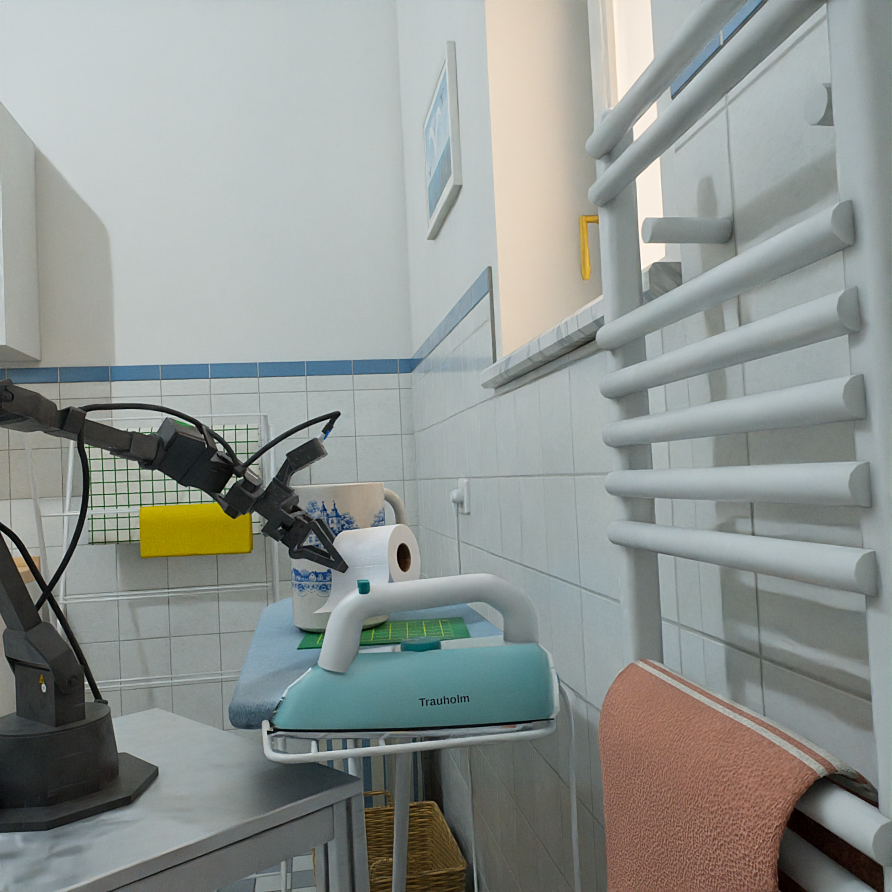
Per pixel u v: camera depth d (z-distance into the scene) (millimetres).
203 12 2704
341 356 2727
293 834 852
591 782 1104
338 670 813
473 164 1706
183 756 1019
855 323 399
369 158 2771
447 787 2350
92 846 772
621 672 672
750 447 675
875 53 391
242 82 2714
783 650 640
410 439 2744
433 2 2092
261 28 2732
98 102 2639
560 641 1216
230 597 2630
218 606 2623
